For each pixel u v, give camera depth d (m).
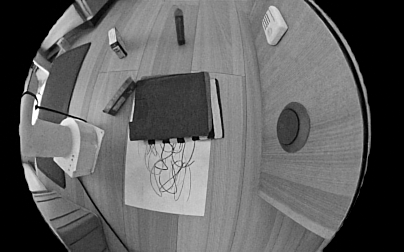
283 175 0.212
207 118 0.291
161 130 0.299
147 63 0.349
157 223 0.290
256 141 0.320
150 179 0.306
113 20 0.387
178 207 0.297
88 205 0.291
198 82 0.295
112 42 0.283
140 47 0.359
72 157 0.237
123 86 0.301
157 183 0.305
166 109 0.307
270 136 0.280
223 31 0.368
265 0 0.229
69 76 0.345
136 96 0.329
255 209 0.295
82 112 0.330
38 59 0.262
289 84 0.211
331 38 0.076
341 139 0.094
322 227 0.080
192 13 0.382
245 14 0.386
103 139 0.319
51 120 0.322
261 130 0.324
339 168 0.090
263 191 0.275
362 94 0.094
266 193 0.260
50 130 0.167
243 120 0.327
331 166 0.106
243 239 0.282
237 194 0.302
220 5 0.393
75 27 0.341
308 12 0.097
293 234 0.276
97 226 0.256
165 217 0.293
